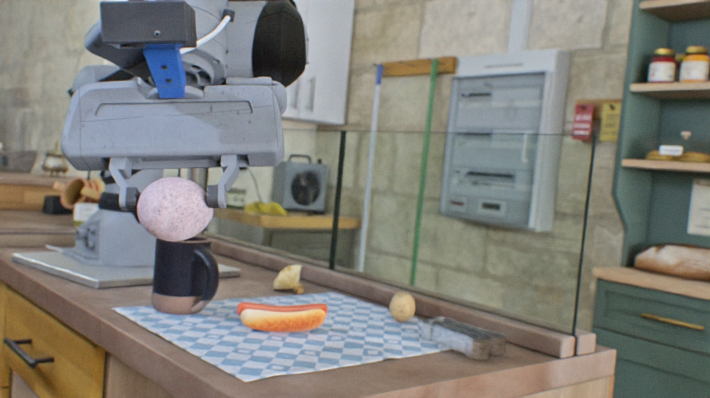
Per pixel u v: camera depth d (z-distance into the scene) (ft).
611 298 6.897
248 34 2.492
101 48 2.114
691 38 7.186
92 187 6.652
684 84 6.569
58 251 5.088
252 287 4.291
